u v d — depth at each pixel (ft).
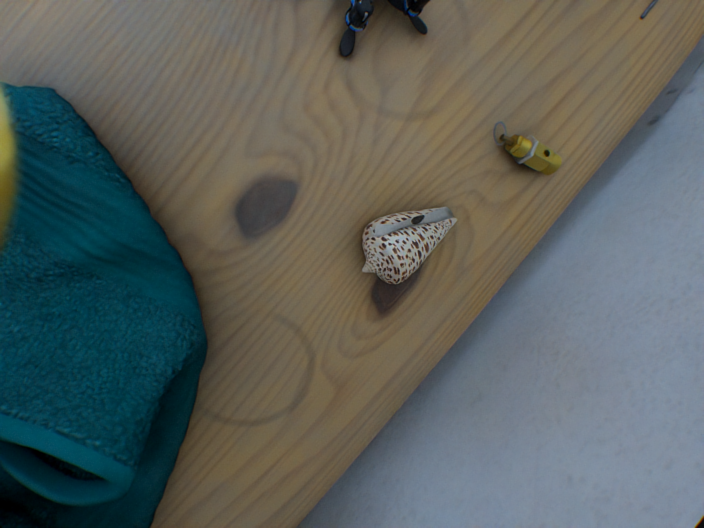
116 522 0.592
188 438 0.627
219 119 0.527
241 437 0.657
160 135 0.509
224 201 0.555
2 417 0.314
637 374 0.525
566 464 0.519
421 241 0.574
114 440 0.332
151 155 0.511
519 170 0.701
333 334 0.663
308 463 0.714
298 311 0.633
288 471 0.704
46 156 0.385
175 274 0.493
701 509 0.375
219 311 0.592
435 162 0.645
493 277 0.742
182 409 0.530
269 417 0.664
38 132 0.374
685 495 0.400
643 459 0.456
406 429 0.793
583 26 0.670
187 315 0.469
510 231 0.728
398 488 0.708
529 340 0.704
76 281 0.427
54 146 0.384
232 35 0.507
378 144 0.606
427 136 0.629
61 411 0.331
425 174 0.644
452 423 0.714
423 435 0.748
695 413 0.445
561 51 0.669
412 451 0.742
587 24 0.672
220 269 0.577
